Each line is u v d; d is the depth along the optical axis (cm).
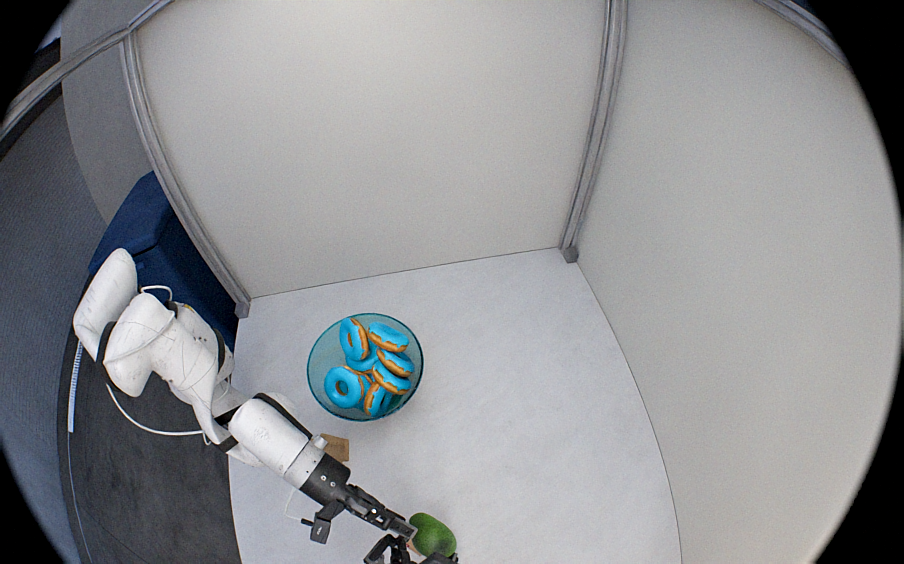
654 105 49.6
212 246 76.9
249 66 45.7
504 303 94.6
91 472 84.9
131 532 70.0
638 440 66.1
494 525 57.6
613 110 64.4
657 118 50.4
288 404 46.3
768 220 28.9
